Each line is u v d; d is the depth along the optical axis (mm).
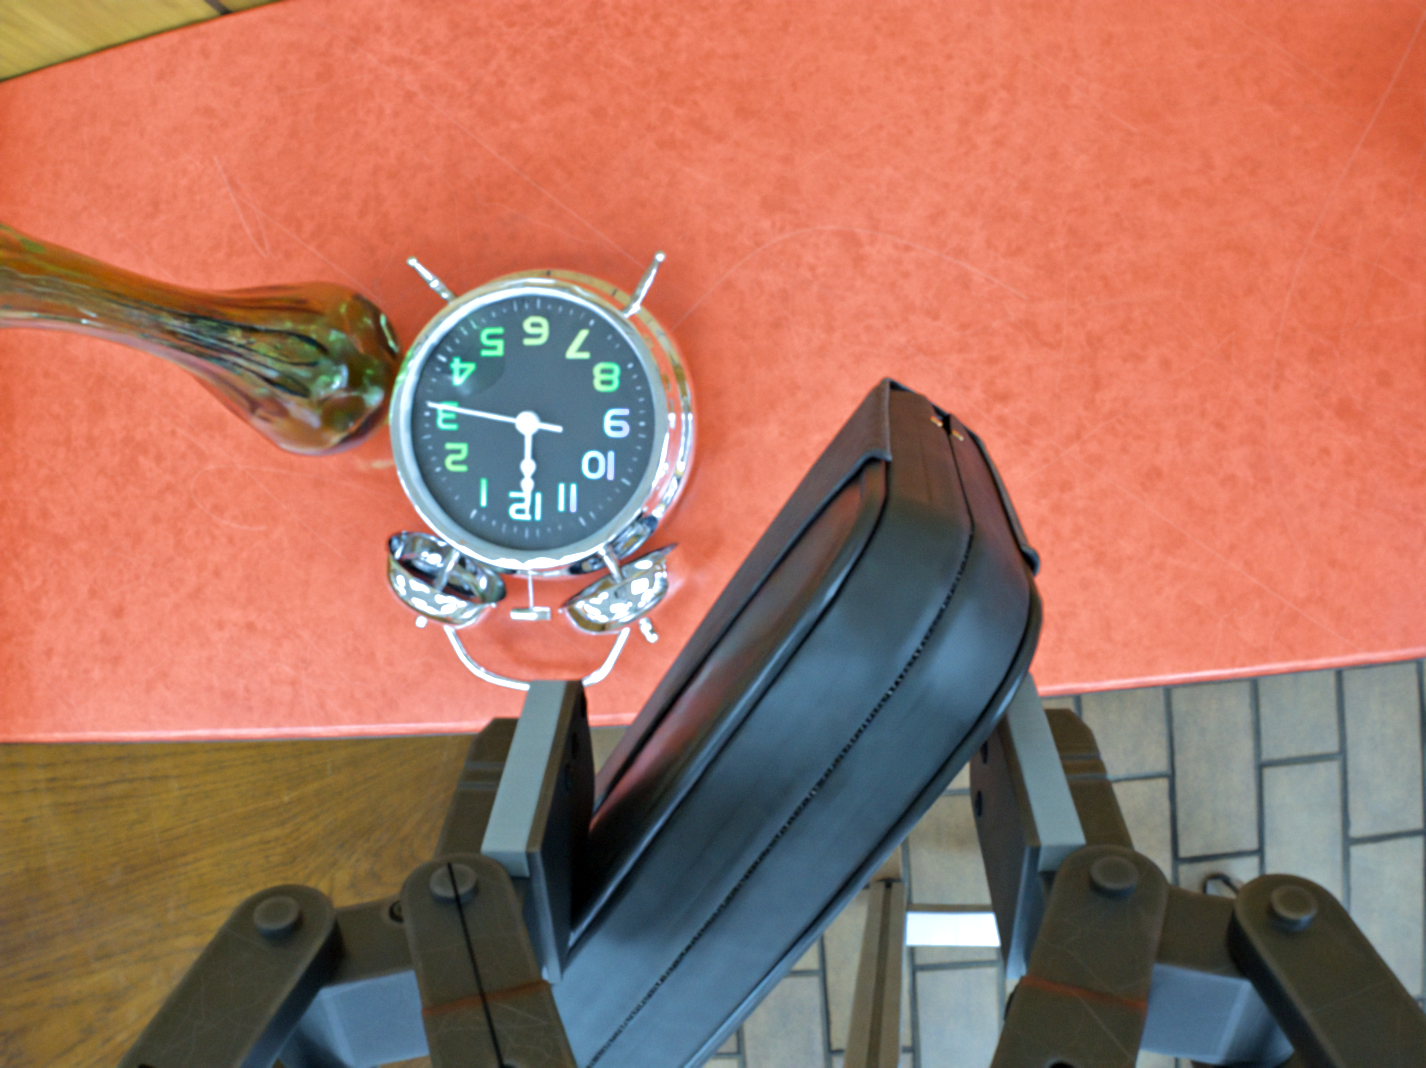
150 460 511
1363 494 419
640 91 477
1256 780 1251
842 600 131
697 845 140
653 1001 146
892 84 459
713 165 470
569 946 148
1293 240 427
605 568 470
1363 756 1229
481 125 489
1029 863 127
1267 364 428
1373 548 417
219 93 514
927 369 451
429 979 112
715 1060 1345
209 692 500
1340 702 1237
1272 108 430
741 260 466
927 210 454
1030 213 447
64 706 514
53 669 516
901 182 456
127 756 661
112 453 515
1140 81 441
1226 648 426
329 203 500
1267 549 425
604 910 146
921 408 196
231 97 513
